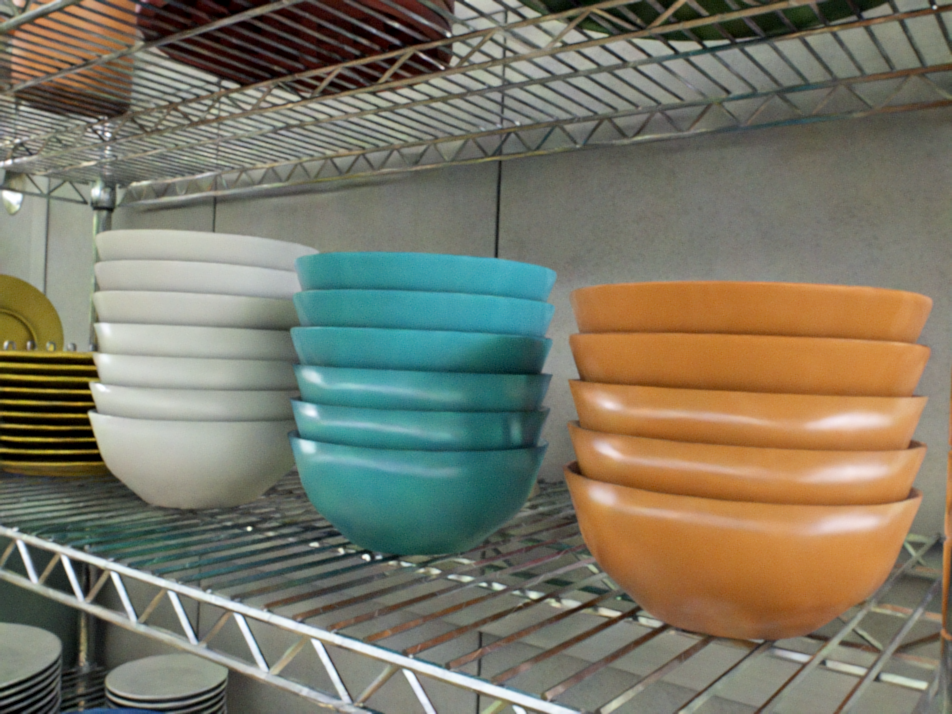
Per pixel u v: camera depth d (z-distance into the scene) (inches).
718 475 12.96
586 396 14.80
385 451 17.59
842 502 12.98
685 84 27.63
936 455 25.22
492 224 34.95
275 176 42.92
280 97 31.09
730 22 23.63
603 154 32.03
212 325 22.24
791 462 12.65
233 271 22.22
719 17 19.58
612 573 14.84
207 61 27.55
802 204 27.69
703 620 14.02
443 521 18.23
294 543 20.11
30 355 26.60
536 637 33.04
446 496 17.98
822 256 27.28
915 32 25.83
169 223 48.13
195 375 22.09
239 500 23.90
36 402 26.64
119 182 49.50
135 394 22.03
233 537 20.73
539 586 33.19
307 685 14.56
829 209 27.19
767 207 28.36
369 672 38.31
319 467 18.52
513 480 18.82
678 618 14.37
